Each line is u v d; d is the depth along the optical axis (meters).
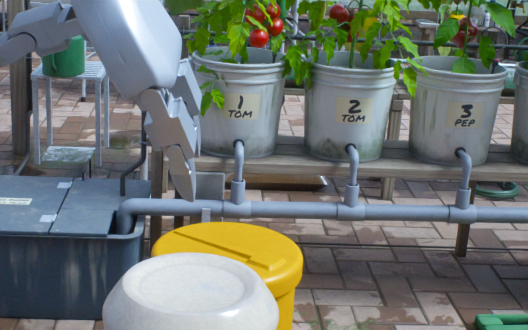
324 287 2.659
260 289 0.340
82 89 4.744
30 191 2.543
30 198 2.487
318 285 2.670
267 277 1.798
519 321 2.474
